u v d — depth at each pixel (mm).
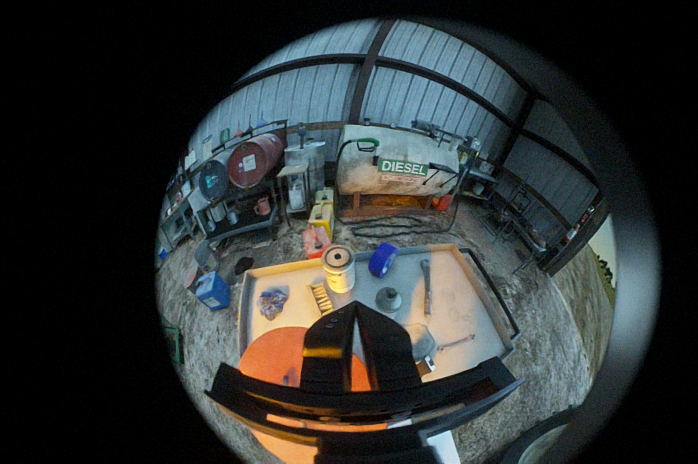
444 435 260
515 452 398
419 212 2373
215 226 832
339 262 395
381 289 356
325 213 1411
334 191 1420
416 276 612
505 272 2150
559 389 1041
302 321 391
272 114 837
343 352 60
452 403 64
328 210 1450
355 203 1833
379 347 64
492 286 651
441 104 1694
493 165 2987
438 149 1604
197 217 650
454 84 1241
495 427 786
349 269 409
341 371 52
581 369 1274
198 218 683
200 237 875
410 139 1437
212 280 591
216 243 1021
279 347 123
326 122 1361
